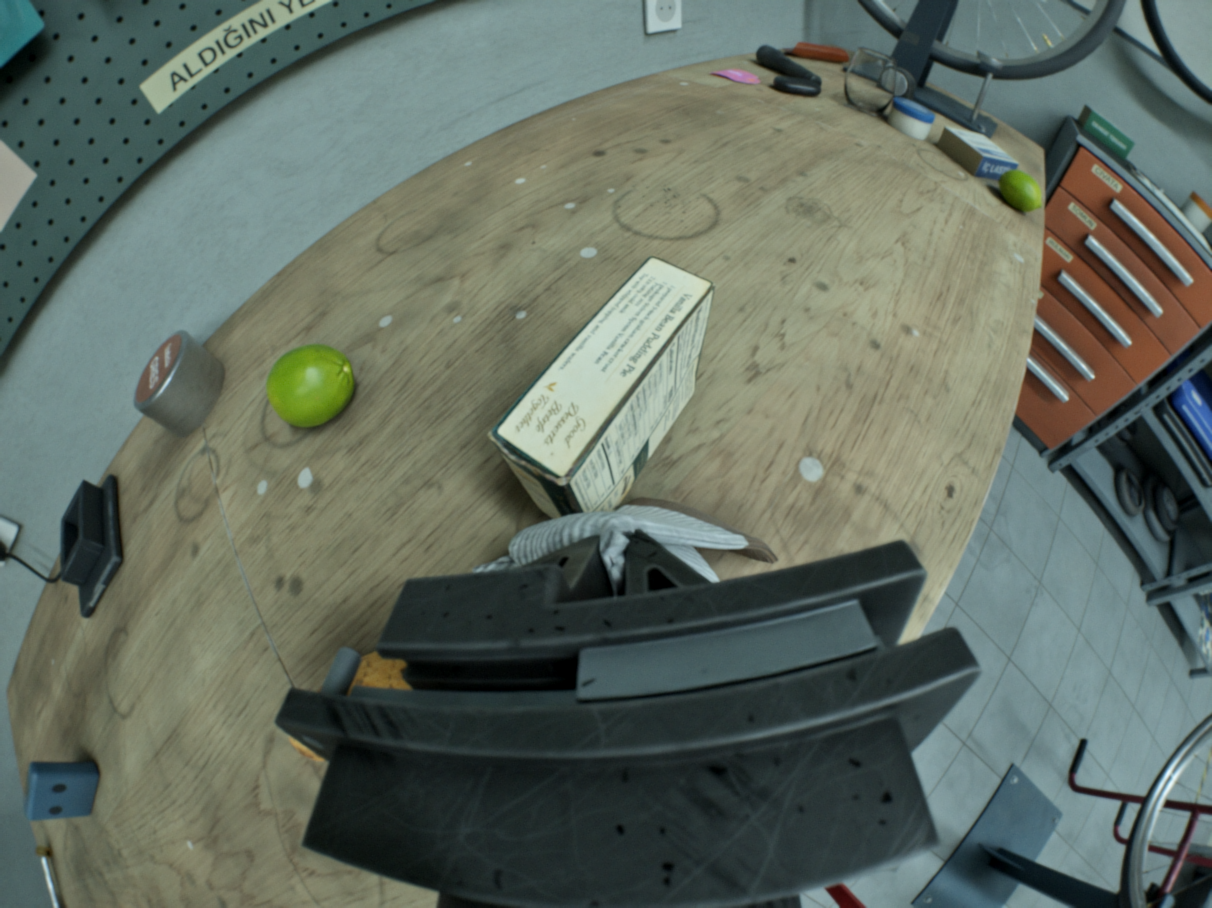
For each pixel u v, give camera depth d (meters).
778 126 0.408
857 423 0.231
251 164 0.268
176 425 0.266
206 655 0.198
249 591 0.218
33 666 0.178
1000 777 0.658
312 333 0.310
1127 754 0.493
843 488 0.215
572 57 0.425
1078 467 0.900
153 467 0.275
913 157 0.381
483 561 0.217
